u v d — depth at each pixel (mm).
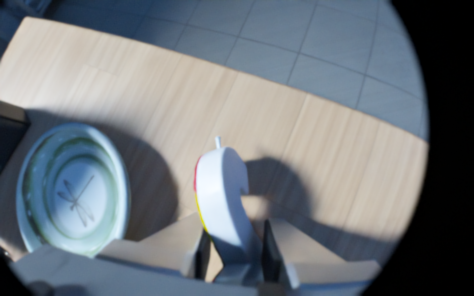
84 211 124
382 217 88
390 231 85
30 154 129
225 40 1103
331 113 106
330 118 105
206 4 1191
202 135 123
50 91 169
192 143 123
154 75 142
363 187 94
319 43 959
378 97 834
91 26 1434
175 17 1232
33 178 133
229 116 121
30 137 165
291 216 101
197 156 121
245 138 116
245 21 1095
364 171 95
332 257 58
